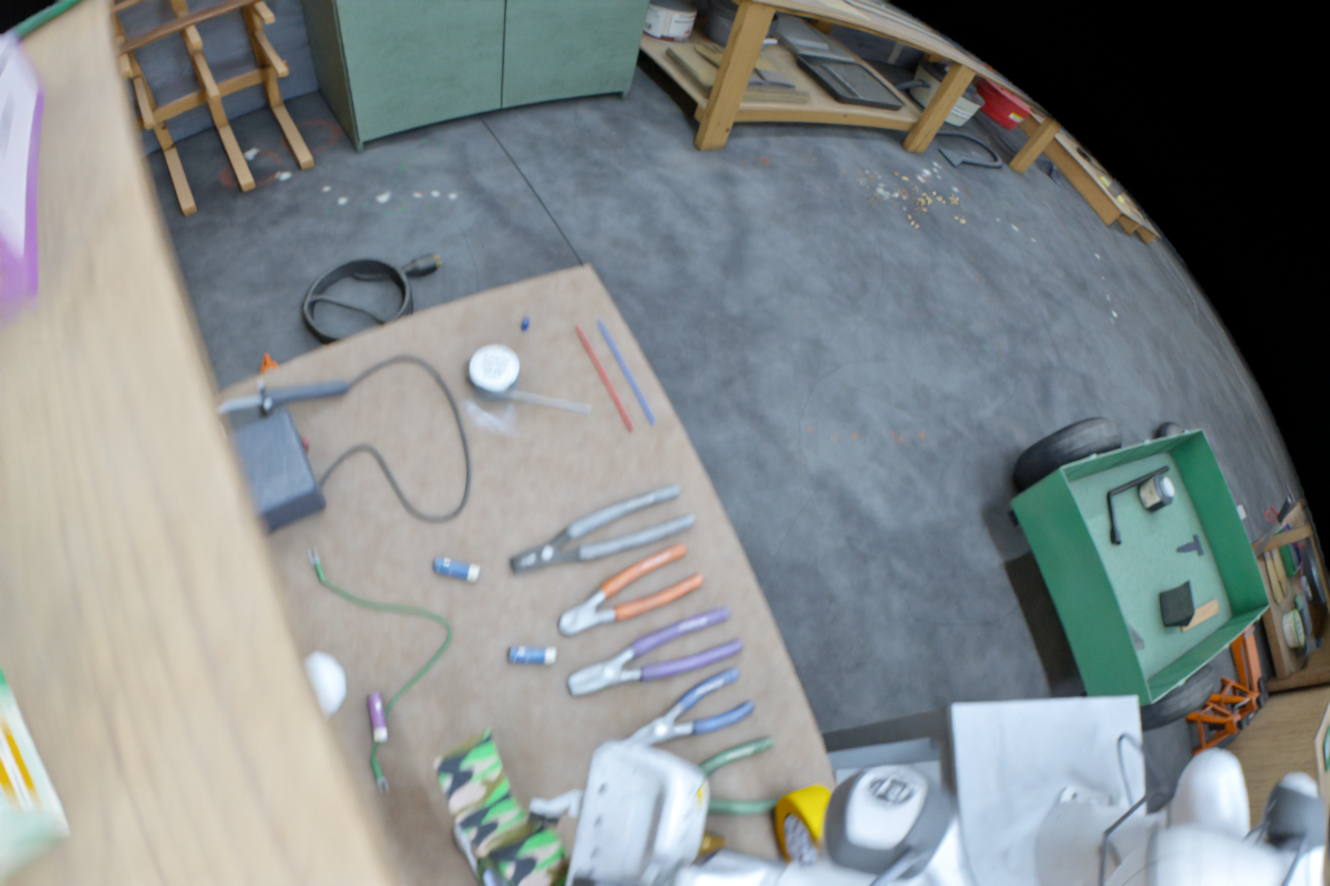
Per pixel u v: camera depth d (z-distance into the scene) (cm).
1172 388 184.1
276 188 184.3
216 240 183.9
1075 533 135.6
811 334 183.2
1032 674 181.0
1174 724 180.8
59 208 16.7
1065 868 86.7
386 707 90.5
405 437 91.3
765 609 90.8
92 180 16.7
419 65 150.2
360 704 90.5
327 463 91.2
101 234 16.7
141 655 16.4
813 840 79.8
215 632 16.4
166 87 155.9
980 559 181.8
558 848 58.9
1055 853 88.7
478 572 89.5
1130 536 153.1
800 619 181.3
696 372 182.8
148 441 16.5
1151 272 186.2
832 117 170.6
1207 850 33.3
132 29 118.6
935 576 181.6
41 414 16.5
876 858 44.3
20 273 15.3
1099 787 93.0
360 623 90.7
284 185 184.4
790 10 109.7
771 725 90.5
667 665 89.3
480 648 90.7
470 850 89.2
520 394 91.4
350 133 179.6
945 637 181.2
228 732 16.3
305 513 89.0
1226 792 55.2
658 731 89.2
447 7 126.4
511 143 184.7
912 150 184.0
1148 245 187.2
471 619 90.8
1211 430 183.9
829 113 168.2
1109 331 184.3
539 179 184.3
